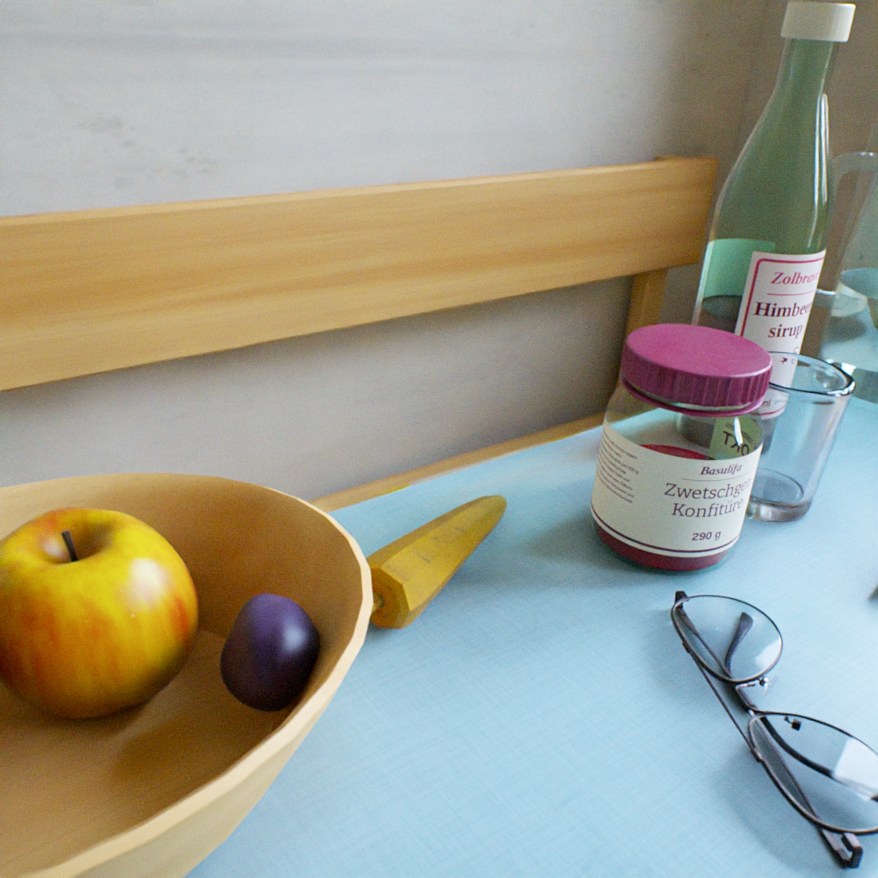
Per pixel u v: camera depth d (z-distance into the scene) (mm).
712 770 326
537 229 1012
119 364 778
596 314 1226
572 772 321
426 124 940
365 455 1075
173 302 785
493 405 1176
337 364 996
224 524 367
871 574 446
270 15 796
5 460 814
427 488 495
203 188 823
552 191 1002
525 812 304
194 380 897
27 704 324
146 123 770
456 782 314
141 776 298
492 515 446
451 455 1166
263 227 808
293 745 259
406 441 1107
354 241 872
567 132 1062
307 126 860
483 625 392
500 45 955
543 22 977
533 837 296
